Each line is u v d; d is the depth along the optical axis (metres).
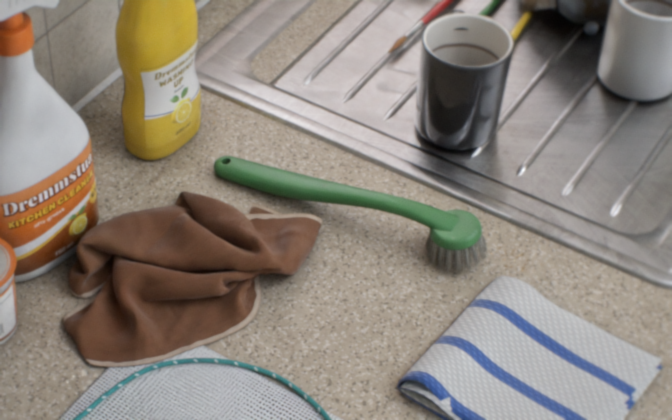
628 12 1.187
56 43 1.161
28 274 1.070
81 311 1.053
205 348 1.031
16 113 0.975
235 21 1.317
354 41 1.310
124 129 1.168
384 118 1.229
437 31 1.178
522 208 1.139
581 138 1.212
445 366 0.996
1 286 0.981
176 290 1.046
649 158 1.190
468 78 1.132
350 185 1.160
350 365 1.021
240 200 1.146
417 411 0.991
